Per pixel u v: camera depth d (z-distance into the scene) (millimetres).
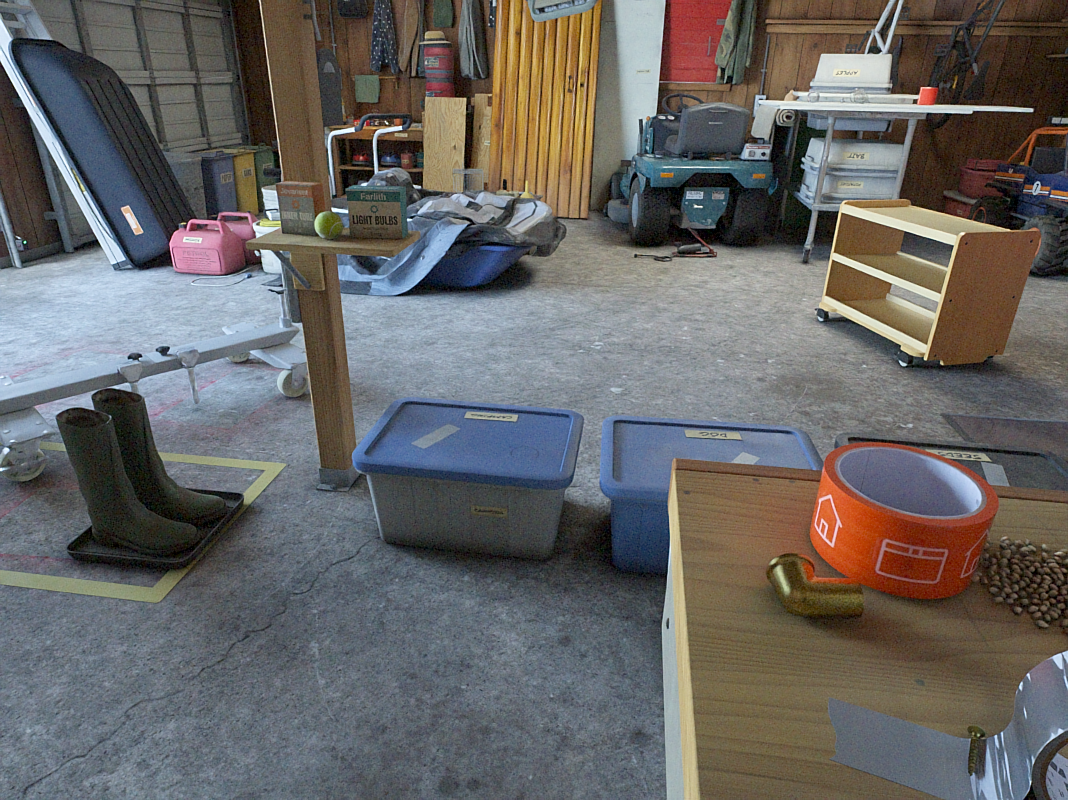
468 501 1775
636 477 1712
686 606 389
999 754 298
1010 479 1736
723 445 1870
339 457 2110
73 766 1276
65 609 1644
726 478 514
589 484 2190
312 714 1389
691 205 5059
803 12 5974
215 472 2213
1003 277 2948
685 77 6310
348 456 2126
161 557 1810
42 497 2067
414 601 1691
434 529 1842
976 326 3026
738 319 3720
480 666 1509
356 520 1991
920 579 388
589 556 1862
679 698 374
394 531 1867
